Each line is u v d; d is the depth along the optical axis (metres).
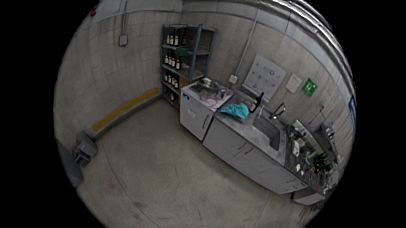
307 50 0.443
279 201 0.884
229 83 1.421
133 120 1.632
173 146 1.517
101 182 0.550
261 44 0.826
